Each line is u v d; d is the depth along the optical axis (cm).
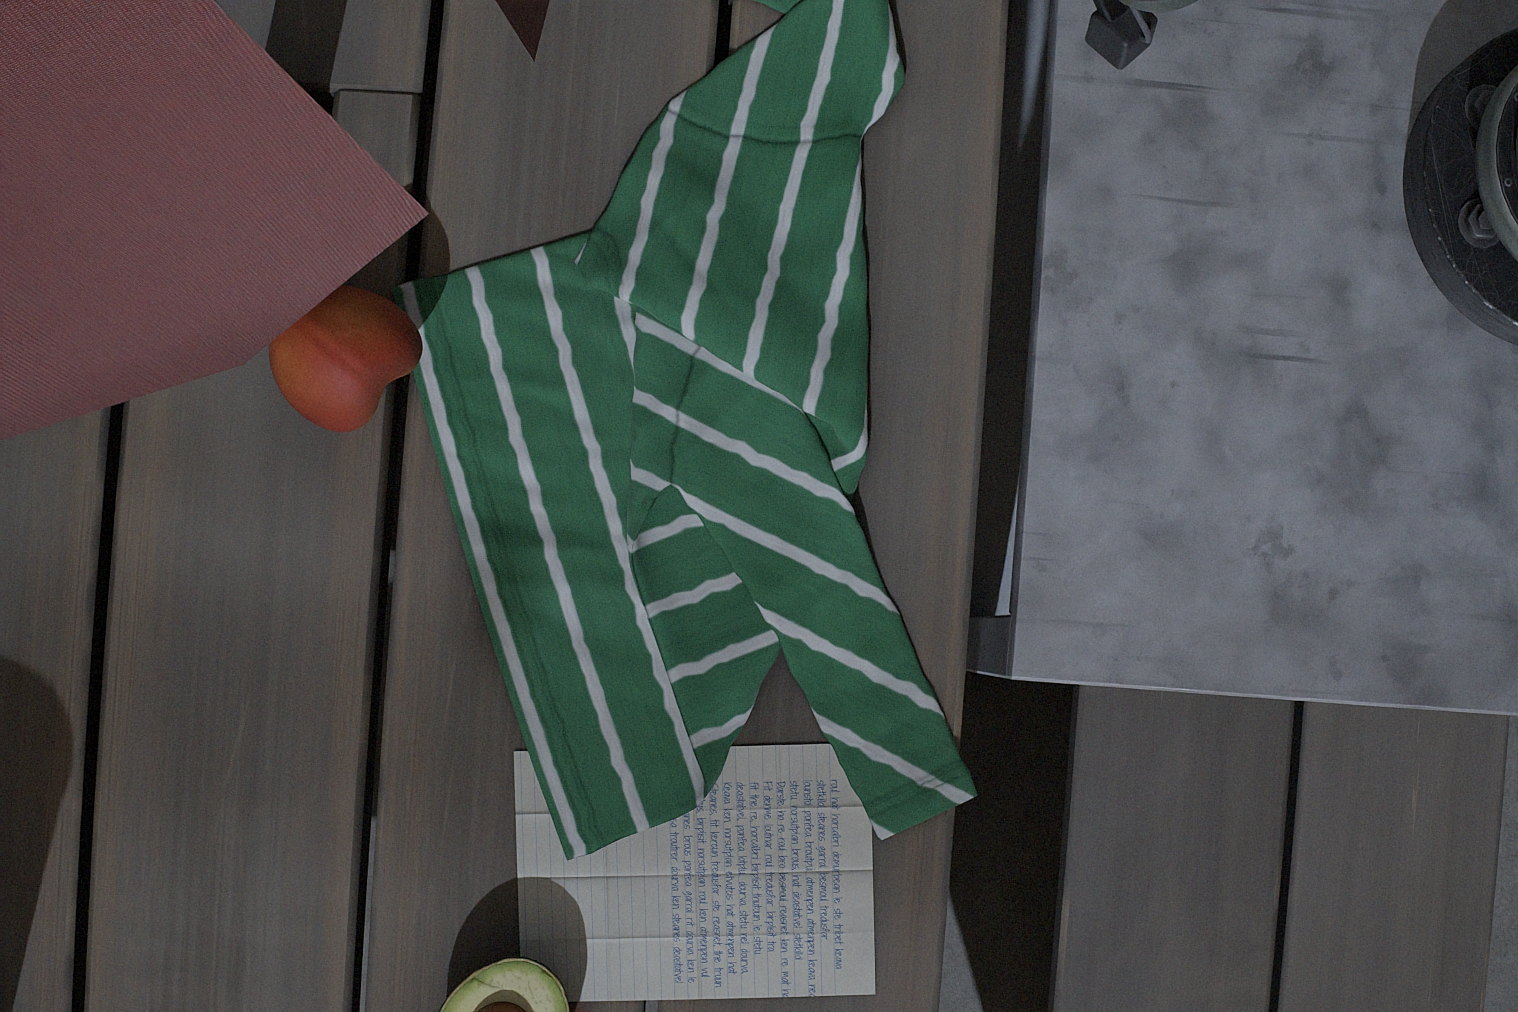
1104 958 159.7
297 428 129.2
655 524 128.4
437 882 128.2
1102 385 131.8
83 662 128.8
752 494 128.2
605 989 127.8
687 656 127.6
